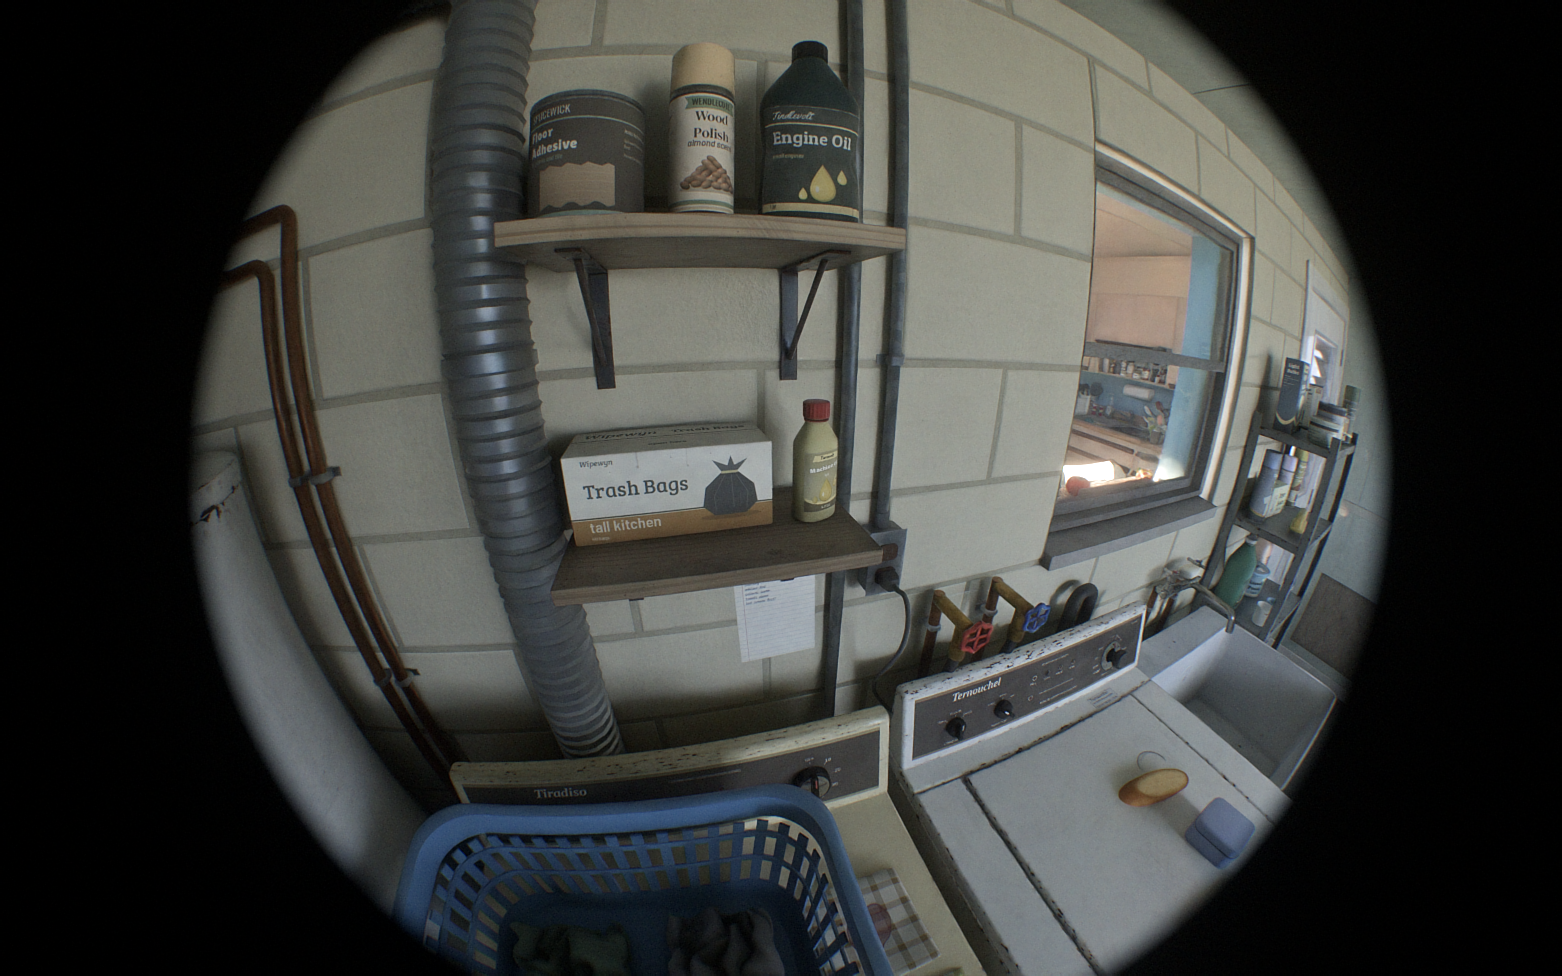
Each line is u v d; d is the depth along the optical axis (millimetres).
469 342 351
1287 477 1045
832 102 350
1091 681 799
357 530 458
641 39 370
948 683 687
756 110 438
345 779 317
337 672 501
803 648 722
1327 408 779
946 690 686
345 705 522
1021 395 675
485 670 578
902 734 675
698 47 311
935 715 684
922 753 685
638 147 326
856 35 406
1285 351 964
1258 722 830
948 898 509
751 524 490
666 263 435
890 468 624
